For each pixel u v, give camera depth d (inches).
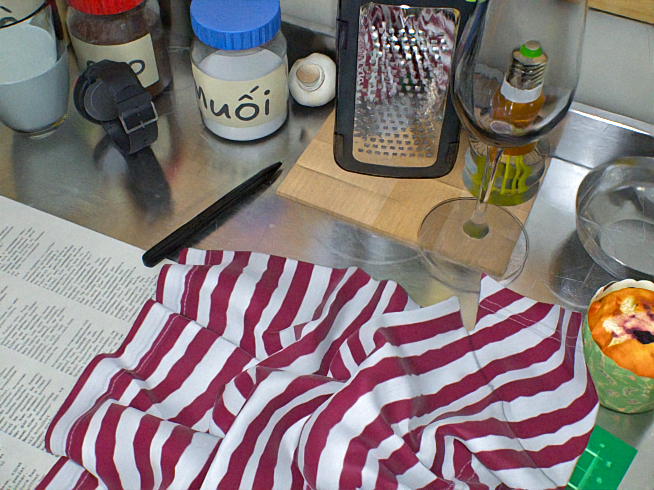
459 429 17.01
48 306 20.69
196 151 24.40
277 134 24.91
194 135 24.85
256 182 23.15
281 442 17.49
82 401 18.47
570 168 24.08
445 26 19.23
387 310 19.89
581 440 18.13
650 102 22.18
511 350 19.86
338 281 20.96
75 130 24.94
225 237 22.24
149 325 19.43
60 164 23.99
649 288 18.98
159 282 20.19
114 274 21.37
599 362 17.93
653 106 22.23
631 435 18.55
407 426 17.02
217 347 19.11
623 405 18.55
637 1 19.55
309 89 25.02
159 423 17.04
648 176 22.54
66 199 23.09
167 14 27.58
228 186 23.48
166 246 21.47
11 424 18.57
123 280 21.24
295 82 25.16
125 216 22.70
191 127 25.08
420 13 18.95
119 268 21.50
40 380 19.31
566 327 19.08
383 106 21.36
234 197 22.70
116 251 21.87
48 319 20.43
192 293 20.07
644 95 22.11
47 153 24.28
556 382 19.29
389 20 19.20
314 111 25.61
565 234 22.42
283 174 23.81
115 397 18.61
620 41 21.26
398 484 16.28
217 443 16.93
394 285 20.20
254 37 21.79
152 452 16.52
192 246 22.02
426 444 17.12
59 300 20.81
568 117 23.08
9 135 24.77
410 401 17.11
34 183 23.48
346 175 23.58
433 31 19.34
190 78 26.60
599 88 22.60
